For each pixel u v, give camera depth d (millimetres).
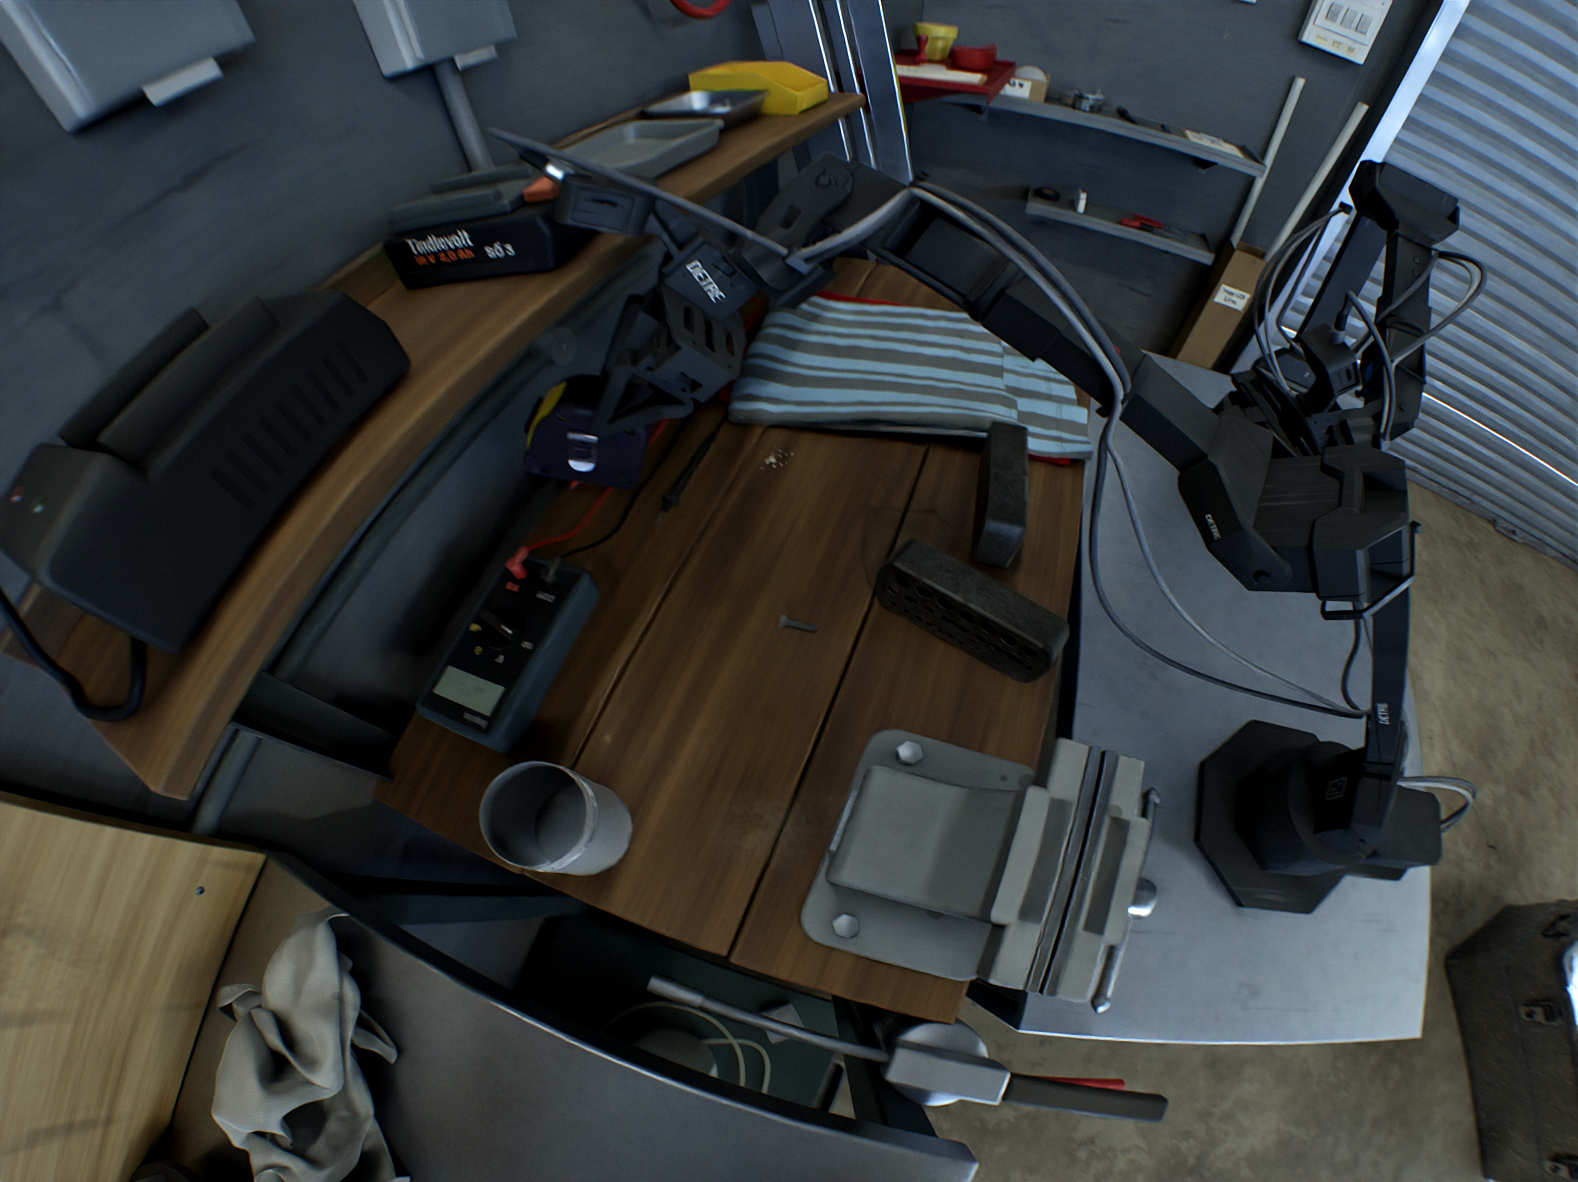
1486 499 1483
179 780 152
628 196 223
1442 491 1563
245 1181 211
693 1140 259
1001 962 243
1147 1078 869
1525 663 1238
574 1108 267
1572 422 1028
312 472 207
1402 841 383
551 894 794
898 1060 307
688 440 568
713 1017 856
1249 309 1482
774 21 448
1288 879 420
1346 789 363
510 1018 292
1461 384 1211
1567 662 1227
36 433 149
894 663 451
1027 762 412
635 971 893
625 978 887
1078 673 534
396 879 487
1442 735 1155
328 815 431
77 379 159
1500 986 699
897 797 334
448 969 311
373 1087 262
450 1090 267
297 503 199
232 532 172
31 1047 138
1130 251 1497
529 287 266
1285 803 391
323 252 260
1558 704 1158
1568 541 1356
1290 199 1087
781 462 550
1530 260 762
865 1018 551
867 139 790
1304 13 609
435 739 429
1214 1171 743
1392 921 393
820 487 534
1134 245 1471
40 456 122
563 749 425
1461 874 971
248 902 316
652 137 390
